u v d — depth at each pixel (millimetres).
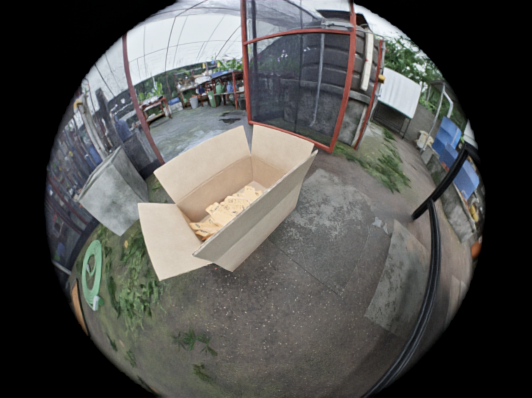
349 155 902
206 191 491
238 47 2743
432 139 1200
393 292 289
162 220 292
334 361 173
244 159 558
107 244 418
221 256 288
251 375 165
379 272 367
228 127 1314
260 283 397
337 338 239
